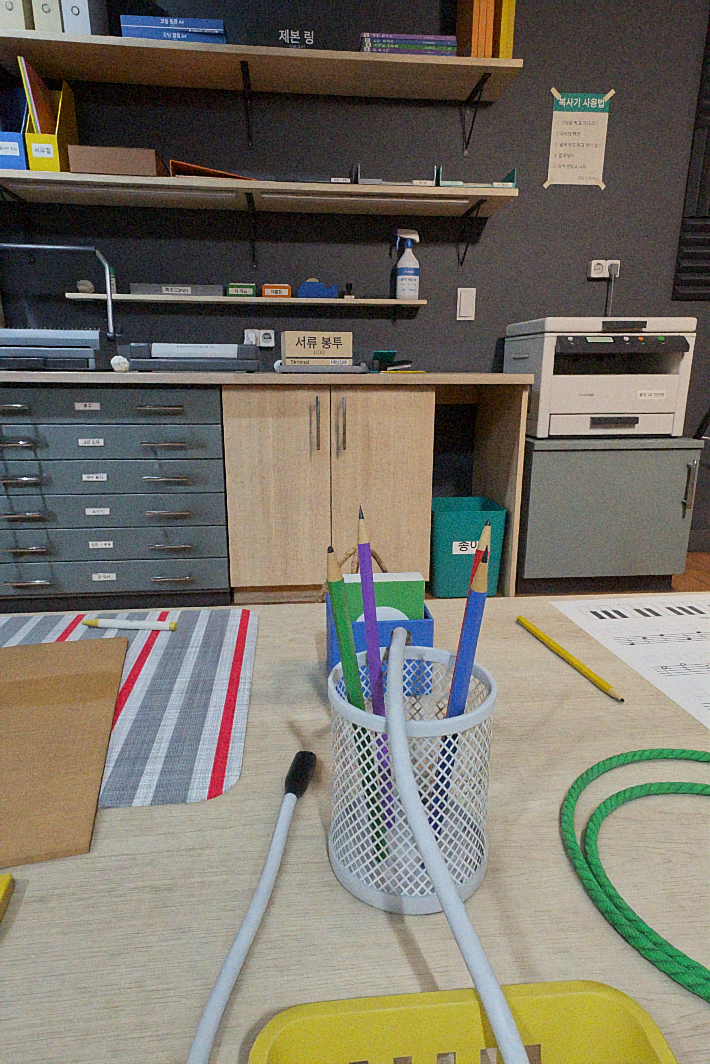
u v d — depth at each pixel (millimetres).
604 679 540
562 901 318
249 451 2127
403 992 272
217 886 326
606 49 2461
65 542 2139
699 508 2944
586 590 2440
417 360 2661
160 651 585
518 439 2221
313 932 300
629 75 2490
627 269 2659
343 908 313
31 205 2394
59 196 2300
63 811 371
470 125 2471
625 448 2241
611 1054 217
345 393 2113
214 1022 253
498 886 326
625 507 2306
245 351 2124
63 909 313
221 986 266
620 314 2700
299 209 2437
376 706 350
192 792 393
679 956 283
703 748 445
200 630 631
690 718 482
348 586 488
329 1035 210
